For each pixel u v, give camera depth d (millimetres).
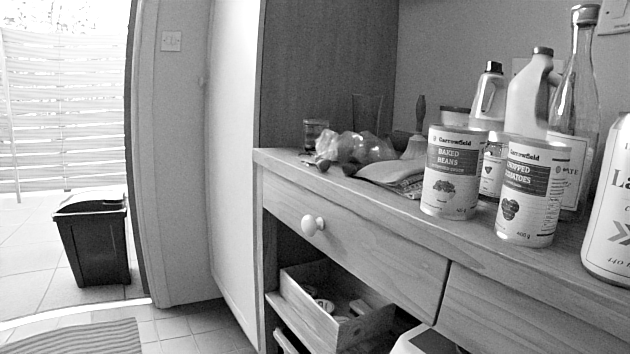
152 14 1102
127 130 1278
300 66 881
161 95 1218
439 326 368
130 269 1575
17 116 2408
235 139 998
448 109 716
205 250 1463
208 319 1360
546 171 278
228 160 1077
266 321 910
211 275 1503
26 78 2388
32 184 2587
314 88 919
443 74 911
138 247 1399
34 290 1280
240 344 1224
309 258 1039
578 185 346
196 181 1378
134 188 1342
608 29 506
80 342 1020
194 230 1415
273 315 919
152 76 1168
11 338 1009
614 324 195
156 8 1104
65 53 2535
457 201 374
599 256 217
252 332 1031
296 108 903
